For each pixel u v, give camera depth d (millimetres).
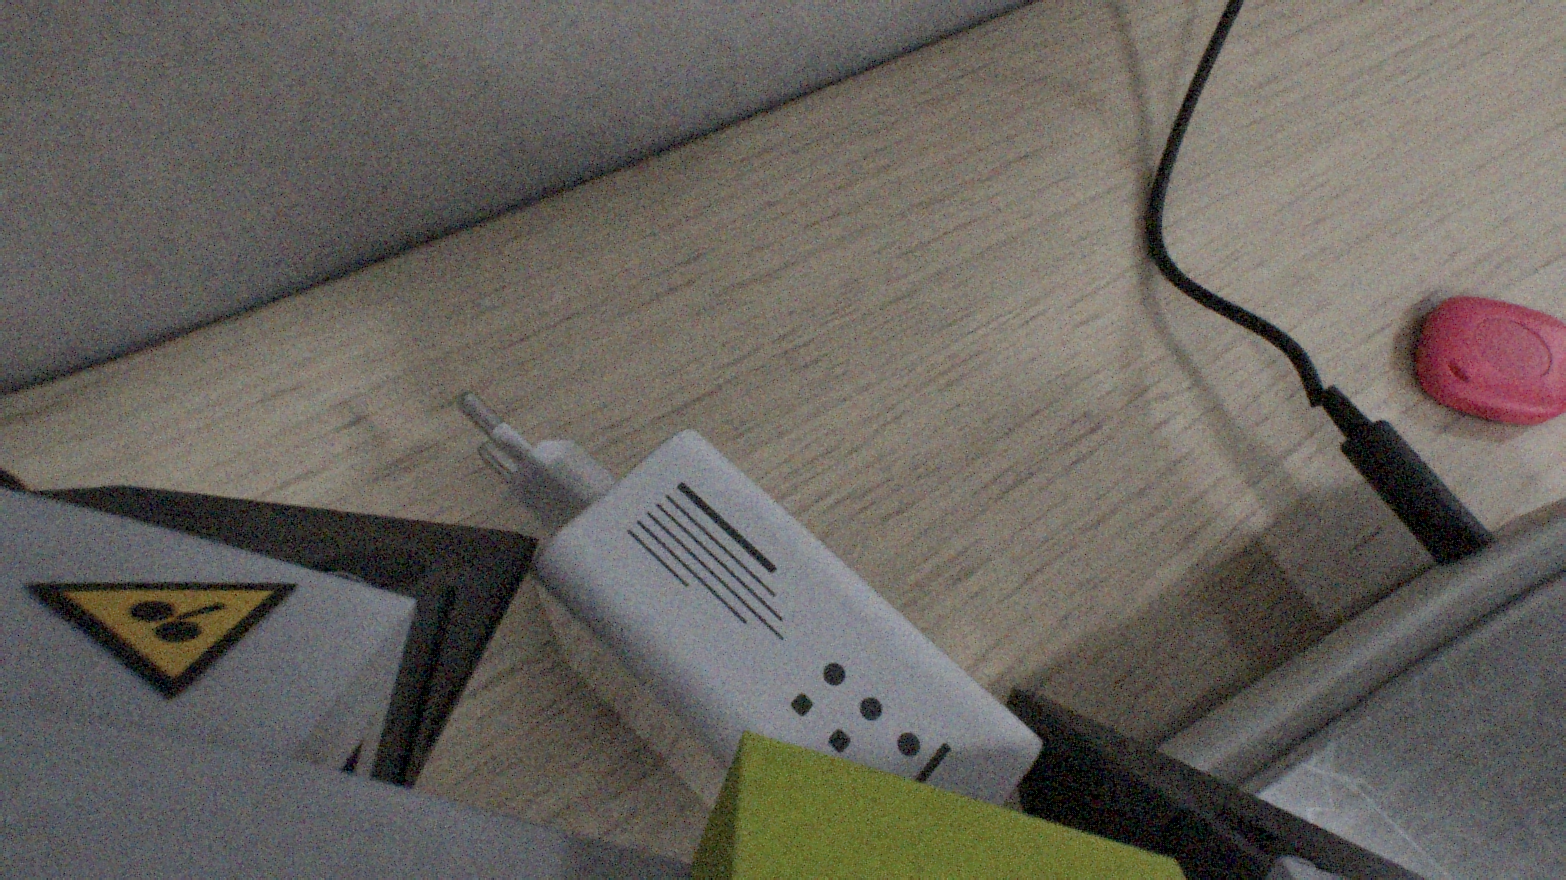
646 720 147
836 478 203
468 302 211
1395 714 153
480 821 56
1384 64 286
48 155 161
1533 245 260
